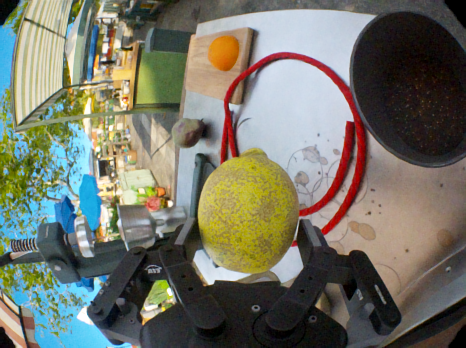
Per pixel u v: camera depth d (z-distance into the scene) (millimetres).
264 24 288
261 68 316
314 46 227
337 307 244
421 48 105
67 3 2021
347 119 216
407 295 151
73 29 3853
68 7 2220
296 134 284
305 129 270
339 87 206
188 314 66
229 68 352
